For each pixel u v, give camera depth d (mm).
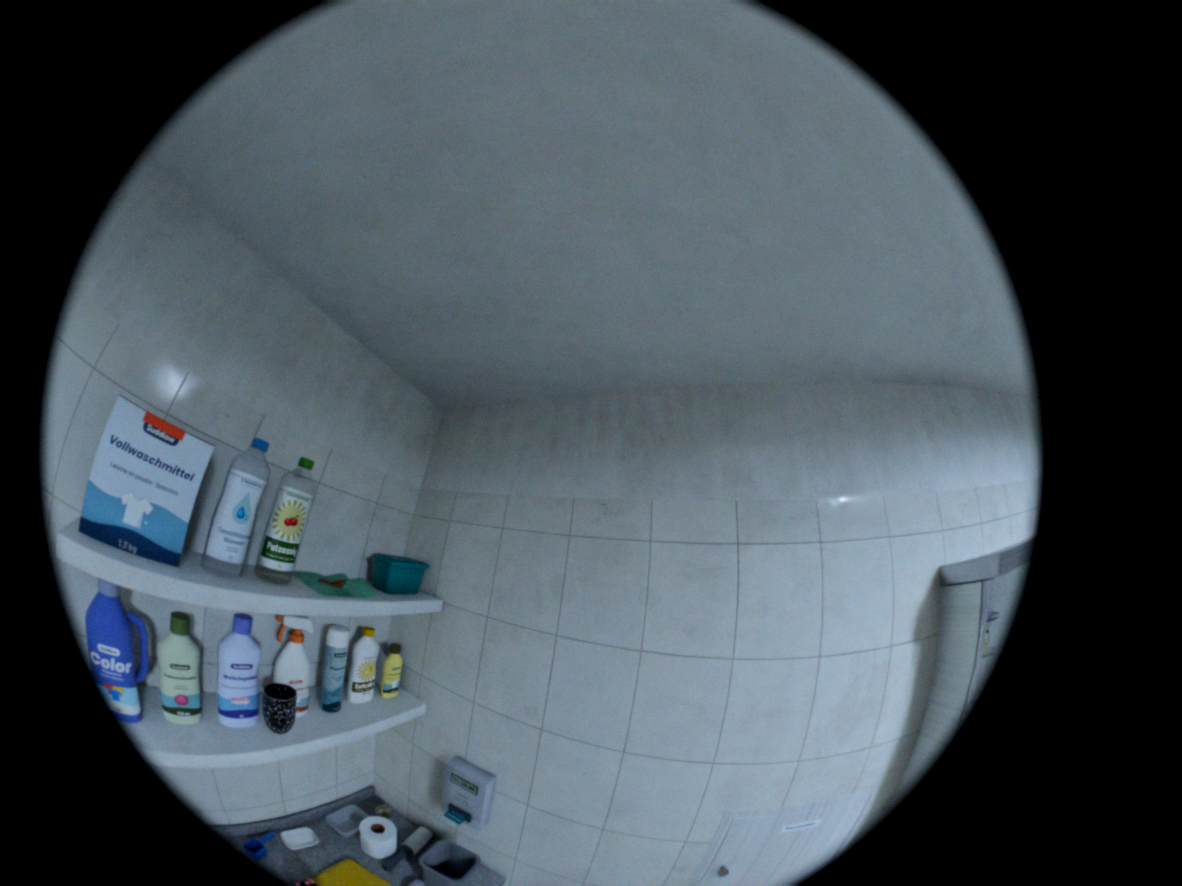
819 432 513
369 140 239
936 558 262
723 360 590
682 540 567
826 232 250
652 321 537
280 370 509
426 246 433
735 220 302
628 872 222
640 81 162
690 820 270
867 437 448
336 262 456
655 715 429
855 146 110
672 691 440
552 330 613
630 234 374
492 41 127
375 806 433
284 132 181
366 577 717
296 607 363
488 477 848
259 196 273
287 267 450
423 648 691
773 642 400
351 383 700
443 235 412
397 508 850
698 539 554
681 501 603
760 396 612
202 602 219
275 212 317
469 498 844
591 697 494
